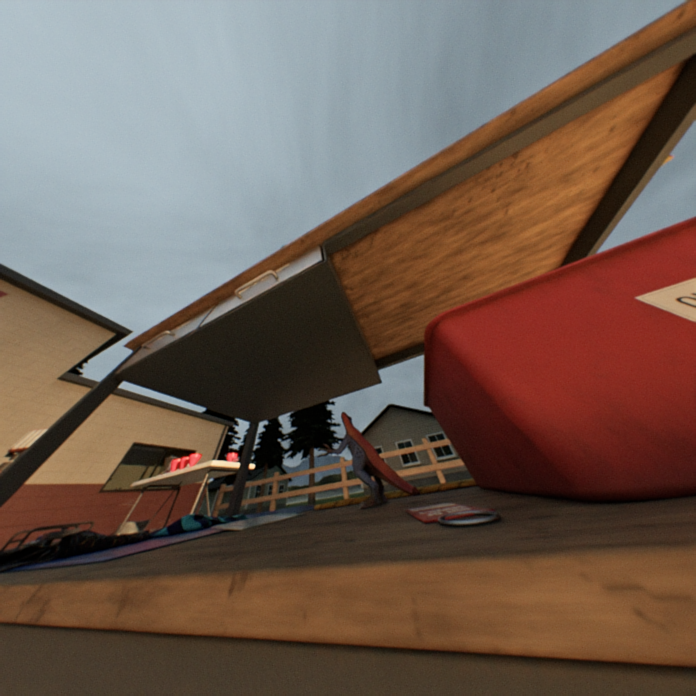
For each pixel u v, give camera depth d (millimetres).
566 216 486
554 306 145
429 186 368
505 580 51
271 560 86
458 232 482
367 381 767
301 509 509
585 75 309
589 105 311
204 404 738
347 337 535
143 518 4253
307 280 381
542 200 449
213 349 502
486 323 160
